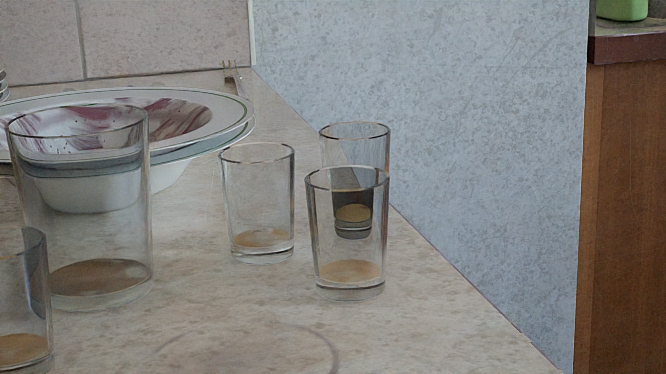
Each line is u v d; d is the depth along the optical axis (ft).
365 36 3.816
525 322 4.402
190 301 1.661
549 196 4.242
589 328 4.586
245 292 1.688
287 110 2.989
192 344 1.507
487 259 4.254
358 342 1.492
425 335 1.506
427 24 3.867
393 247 1.864
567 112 4.144
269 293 1.680
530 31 3.990
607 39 4.091
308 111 3.846
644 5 4.340
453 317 1.563
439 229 4.150
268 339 1.513
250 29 3.664
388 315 1.579
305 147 2.574
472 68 3.972
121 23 3.538
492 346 1.463
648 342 4.700
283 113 2.953
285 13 3.708
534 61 4.034
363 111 3.905
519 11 3.952
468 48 3.942
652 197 4.462
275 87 3.783
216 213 2.093
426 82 3.938
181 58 3.630
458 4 3.876
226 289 1.704
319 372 1.407
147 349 1.497
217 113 2.320
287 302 1.642
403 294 1.655
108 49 3.553
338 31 3.782
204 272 1.781
